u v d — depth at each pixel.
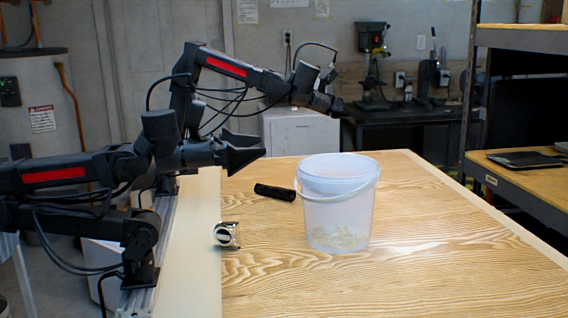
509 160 1.687
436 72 3.308
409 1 3.408
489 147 1.950
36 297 2.519
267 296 0.920
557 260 1.027
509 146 1.964
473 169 1.787
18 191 0.817
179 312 0.876
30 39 2.974
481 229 1.185
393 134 3.701
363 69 3.486
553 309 0.855
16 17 3.056
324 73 1.287
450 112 3.121
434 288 0.933
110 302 2.342
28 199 0.808
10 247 1.827
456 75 3.608
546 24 1.415
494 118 1.912
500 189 1.614
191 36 3.304
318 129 2.996
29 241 3.094
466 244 1.109
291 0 3.281
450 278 0.967
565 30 1.256
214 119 3.507
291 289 0.942
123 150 0.826
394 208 1.328
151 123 0.818
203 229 1.225
